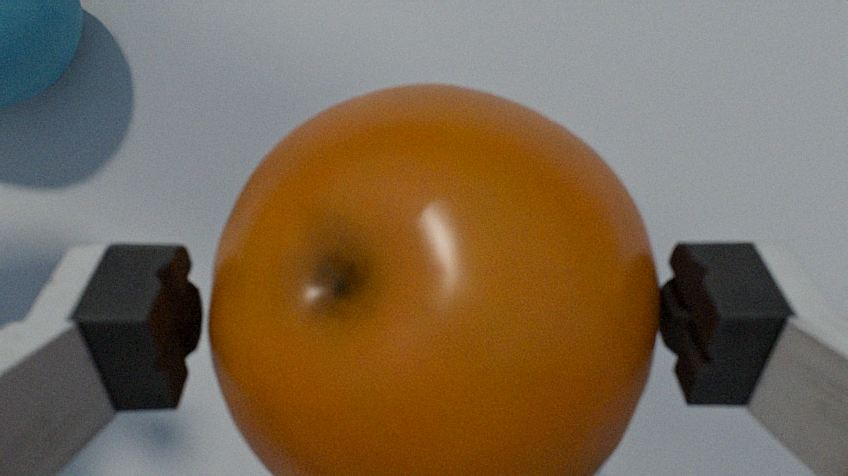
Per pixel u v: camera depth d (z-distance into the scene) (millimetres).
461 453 81
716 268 92
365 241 84
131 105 259
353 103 98
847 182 248
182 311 99
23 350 79
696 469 260
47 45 222
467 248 81
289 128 257
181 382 96
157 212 262
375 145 88
